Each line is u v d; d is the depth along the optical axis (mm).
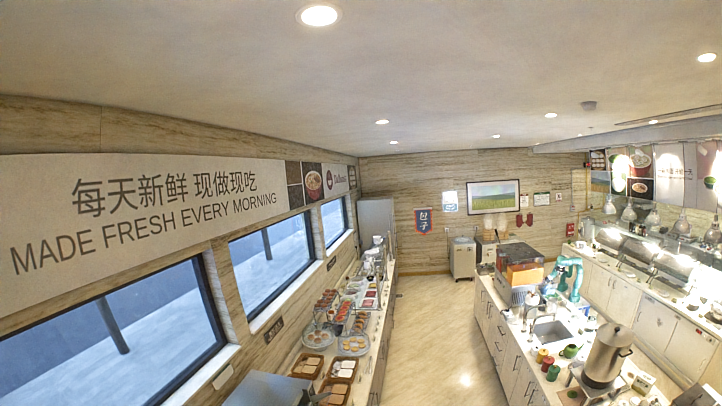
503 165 5203
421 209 5574
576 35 493
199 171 1188
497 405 1839
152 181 882
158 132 936
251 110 1202
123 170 731
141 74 540
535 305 2038
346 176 4423
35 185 360
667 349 1197
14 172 280
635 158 2554
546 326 1926
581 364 1171
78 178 530
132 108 758
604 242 2958
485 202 5350
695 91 530
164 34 404
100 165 623
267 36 550
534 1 391
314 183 2899
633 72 617
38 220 367
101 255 603
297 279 2469
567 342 1550
